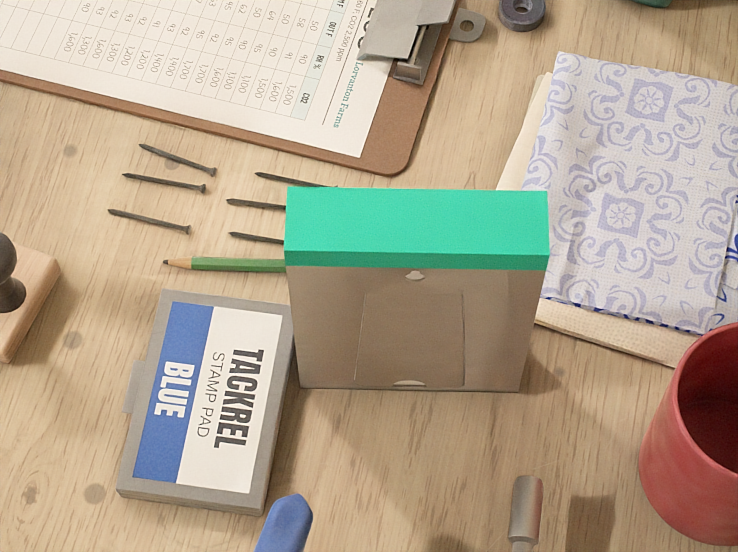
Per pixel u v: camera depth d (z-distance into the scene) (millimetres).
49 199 835
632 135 832
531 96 863
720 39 879
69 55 876
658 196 816
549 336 791
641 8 891
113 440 768
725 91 835
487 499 750
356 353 736
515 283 660
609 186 819
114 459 763
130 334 796
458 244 637
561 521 744
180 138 853
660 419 698
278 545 664
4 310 779
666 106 837
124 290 808
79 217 830
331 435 767
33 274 791
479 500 750
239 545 741
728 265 800
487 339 716
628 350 785
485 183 836
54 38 882
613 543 739
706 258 798
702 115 835
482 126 854
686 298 791
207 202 833
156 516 748
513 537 705
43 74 870
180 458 748
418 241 638
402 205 647
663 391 776
